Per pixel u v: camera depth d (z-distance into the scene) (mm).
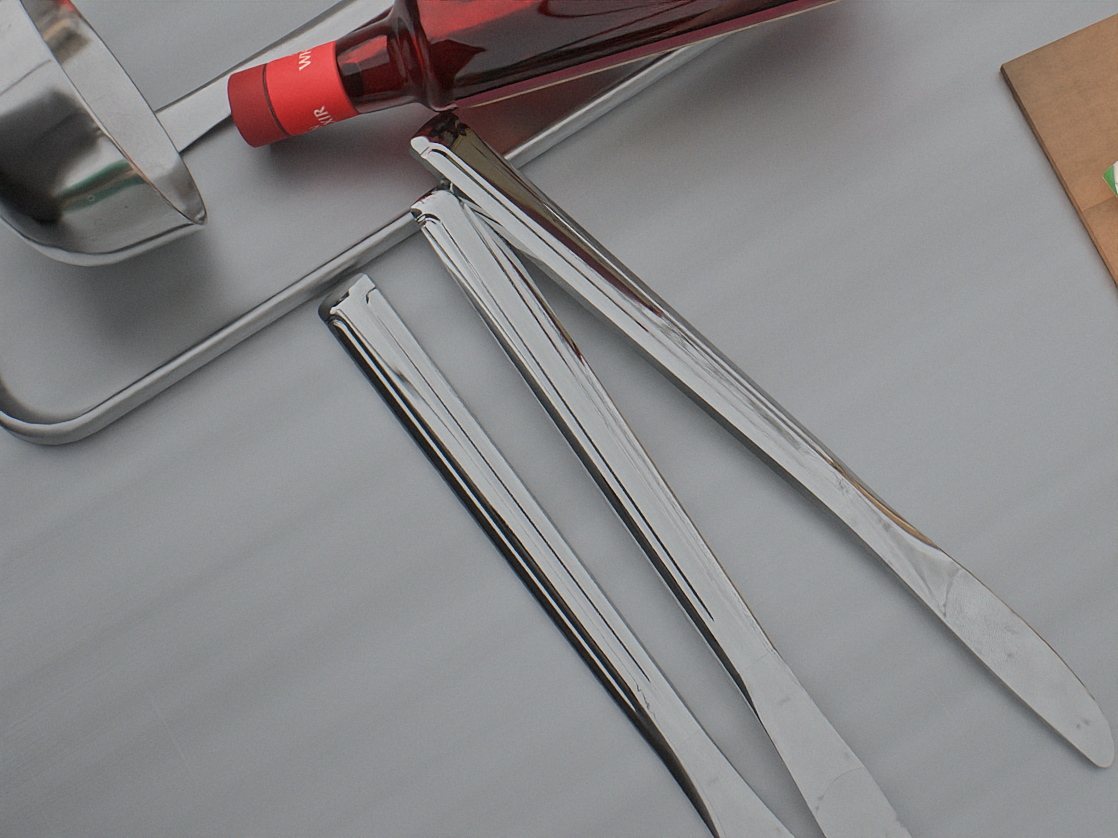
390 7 644
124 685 588
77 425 597
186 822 576
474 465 601
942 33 655
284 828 576
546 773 582
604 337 622
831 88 649
